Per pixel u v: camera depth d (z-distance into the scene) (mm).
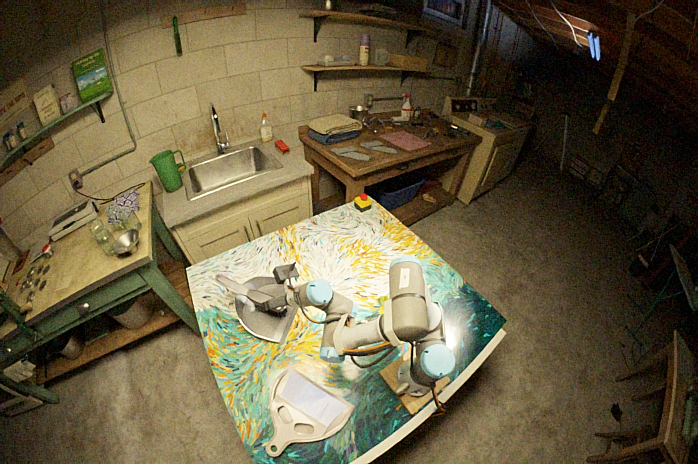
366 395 638
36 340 523
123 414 904
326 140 1512
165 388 1114
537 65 3169
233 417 559
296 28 1154
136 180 1160
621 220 2756
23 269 618
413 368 577
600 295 1637
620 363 1073
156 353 1268
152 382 1119
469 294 904
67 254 748
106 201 1050
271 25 1064
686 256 1450
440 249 2075
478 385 1227
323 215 1223
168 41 805
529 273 1880
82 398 857
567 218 2579
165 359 1252
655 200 2191
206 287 885
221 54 1032
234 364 682
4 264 555
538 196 2914
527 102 3853
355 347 494
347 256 1035
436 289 923
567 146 3798
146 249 816
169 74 930
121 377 1079
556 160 4180
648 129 1880
